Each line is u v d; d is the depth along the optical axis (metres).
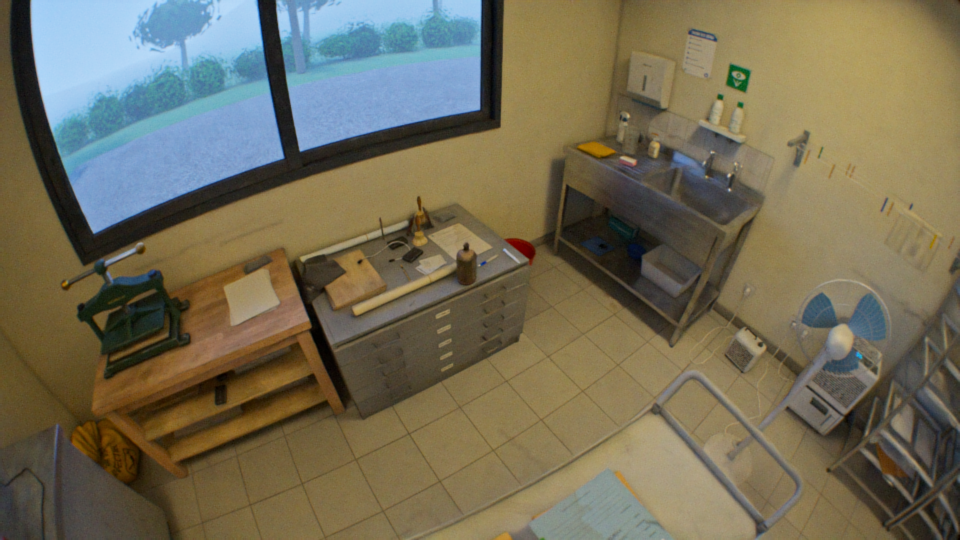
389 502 1.512
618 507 0.714
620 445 0.891
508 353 2.218
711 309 2.463
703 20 1.726
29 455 0.571
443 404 1.946
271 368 1.609
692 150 2.195
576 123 2.551
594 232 2.856
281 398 1.735
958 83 0.510
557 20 1.976
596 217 3.030
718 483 0.767
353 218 1.997
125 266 1.330
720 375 2.011
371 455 1.697
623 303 2.534
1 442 0.607
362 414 1.822
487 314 1.858
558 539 0.667
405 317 1.735
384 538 1.373
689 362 2.109
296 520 1.392
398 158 1.956
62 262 1.087
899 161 1.042
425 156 2.043
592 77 2.389
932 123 0.780
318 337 2.270
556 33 2.029
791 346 1.947
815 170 1.518
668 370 2.074
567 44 2.119
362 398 1.718
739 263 2.170
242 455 1.614
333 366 2.118
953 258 0.836
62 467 0.647
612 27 2.223
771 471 1.469
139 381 1.115
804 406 1.615
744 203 1.912
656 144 2.265
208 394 1.458
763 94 1.627
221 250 1.629
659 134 2.370
